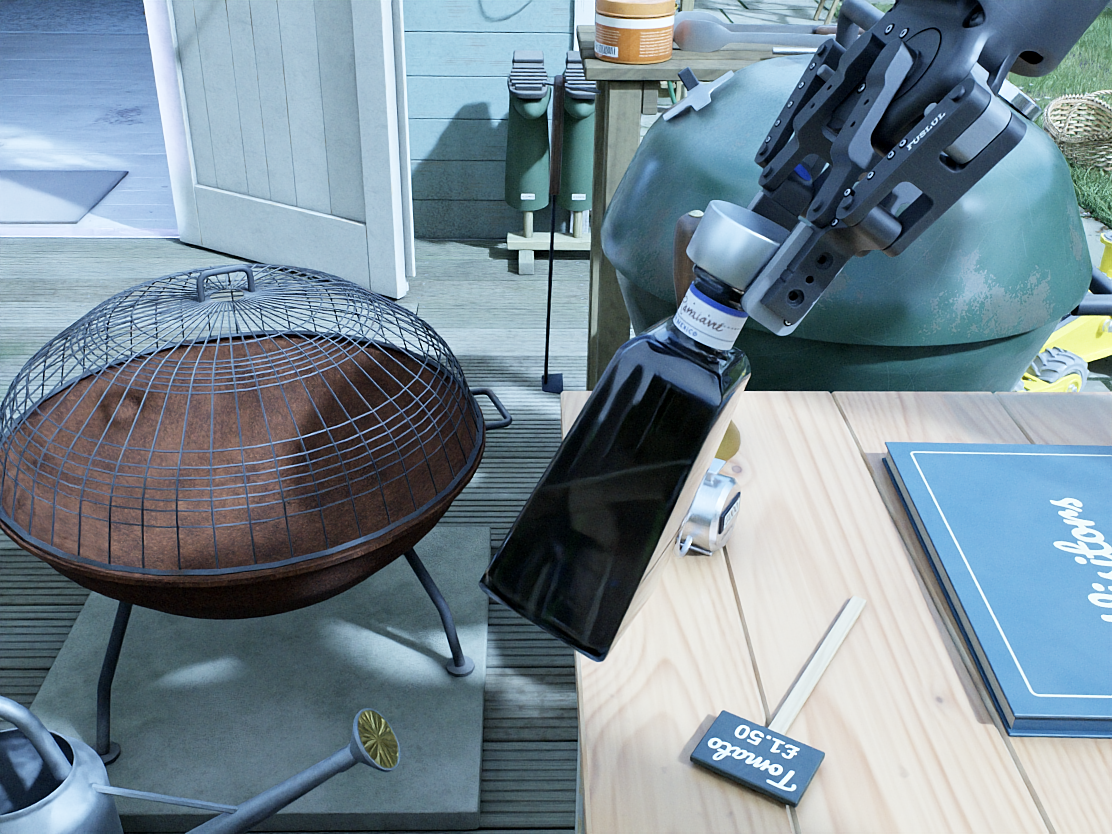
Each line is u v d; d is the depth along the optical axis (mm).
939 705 567
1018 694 554
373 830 1401
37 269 2943
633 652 598
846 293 985
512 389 2399
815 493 734
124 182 3570
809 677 579
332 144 2698
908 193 404
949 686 579
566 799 1439
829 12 5832
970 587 627
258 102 2764
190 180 2981
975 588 627
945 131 360
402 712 1519
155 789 1399
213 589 1223
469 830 1397
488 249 3106
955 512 692
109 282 2873
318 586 1277
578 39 1624
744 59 1503
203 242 3055
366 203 2702
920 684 580
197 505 1609
